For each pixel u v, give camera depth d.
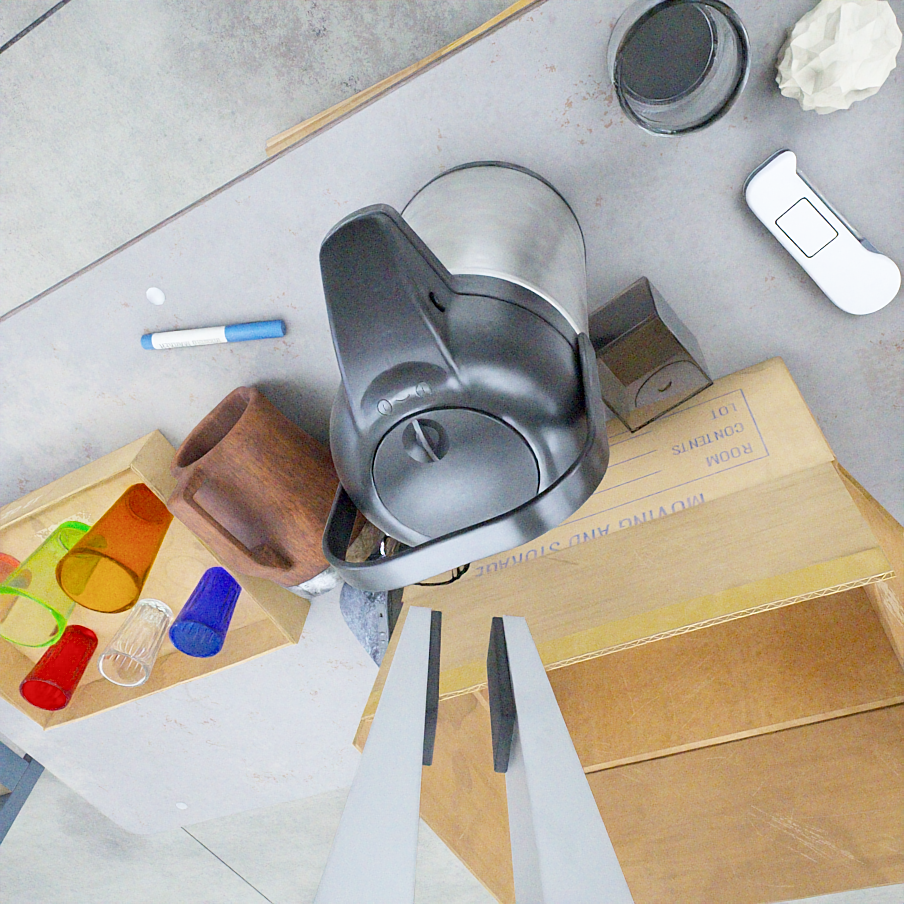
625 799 0.741
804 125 0.582
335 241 0.398
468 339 0.378
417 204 0.585
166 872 2.823
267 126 1.339
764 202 0.596
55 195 1.444
